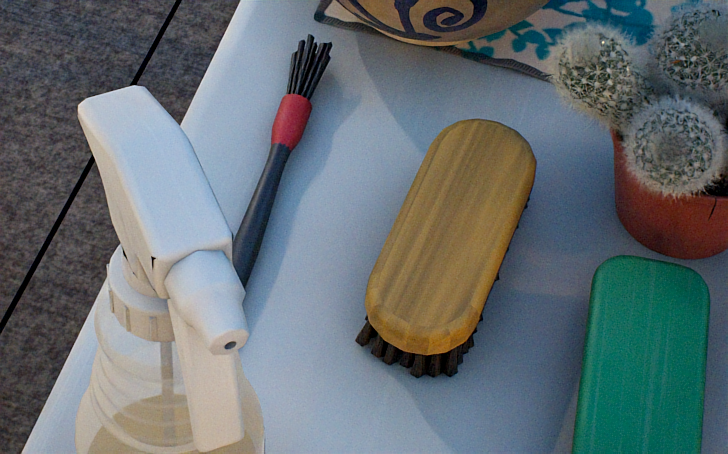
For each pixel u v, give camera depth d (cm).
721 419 74.1
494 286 78.4
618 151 75.9
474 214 76.3
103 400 66.0
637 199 77.2
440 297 73.4
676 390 71.2
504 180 77.5
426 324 72.5
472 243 75.2
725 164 74.8
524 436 73.5
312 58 85.6
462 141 78.9
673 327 73.1
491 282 74.5
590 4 89.7
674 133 71.4
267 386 75.0
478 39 88.1
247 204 81.4
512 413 74.2
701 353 72.4
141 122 52.4
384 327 73.0
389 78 86.5
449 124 84.6
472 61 87.3
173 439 63.5
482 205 76.6
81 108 54.7
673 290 74.3
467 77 86.6
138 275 52.9
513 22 83.8
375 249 79.7
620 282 74.6
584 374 71.9
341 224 80.6
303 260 79.3
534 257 79.5
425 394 74.8
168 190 50.1
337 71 86.8
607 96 73.9
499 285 78.5
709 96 74.2
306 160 83.1
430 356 75.2
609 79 73.5
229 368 52.0
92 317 77.7
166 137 51.4
